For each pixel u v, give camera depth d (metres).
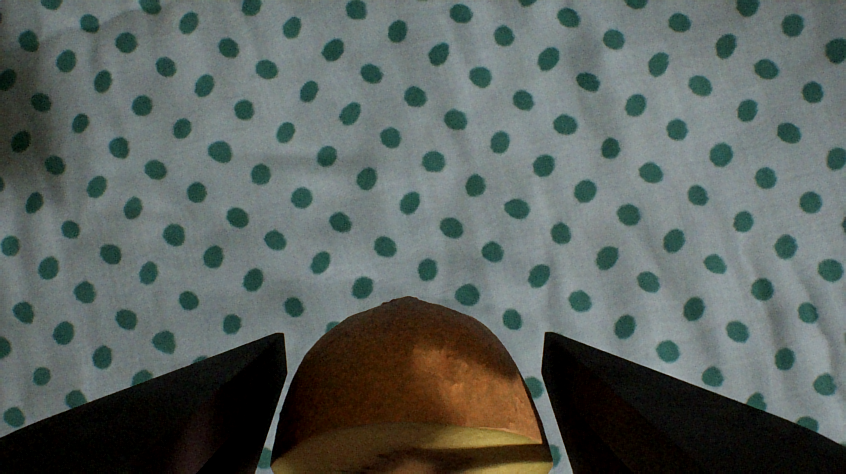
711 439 0.087
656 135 0.266
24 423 0.275
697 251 0.263
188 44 0.279
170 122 0.278
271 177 0.274
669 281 0.263
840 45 0.264
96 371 0.274
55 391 0.275
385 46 0.274
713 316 0.261
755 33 0.266
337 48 0.275
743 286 0.261
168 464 0.090
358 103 0.274
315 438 0.117
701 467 0.080
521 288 0.266
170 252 0.275
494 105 0.270
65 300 0.276
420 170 0.271
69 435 0.087
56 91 0.281
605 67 0.269
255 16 0.278
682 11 0.268
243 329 0.271
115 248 0.276
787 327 0.259
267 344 0.133
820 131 0.262
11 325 0.277
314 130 0.274
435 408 0.113
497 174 0.269
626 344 0.262
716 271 0.262
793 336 0.259
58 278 0.277
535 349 0.264
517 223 0.267
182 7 0.280
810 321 0.259
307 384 0.128
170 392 0.104
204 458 0.102
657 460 0.091
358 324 0.130
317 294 0.270
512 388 0.122
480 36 0.272
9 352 0.277
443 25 0.273
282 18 0.277
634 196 0.265
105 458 0.081
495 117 0.270
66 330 0.276
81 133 0.280
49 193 0.279
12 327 0.277
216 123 0.277
